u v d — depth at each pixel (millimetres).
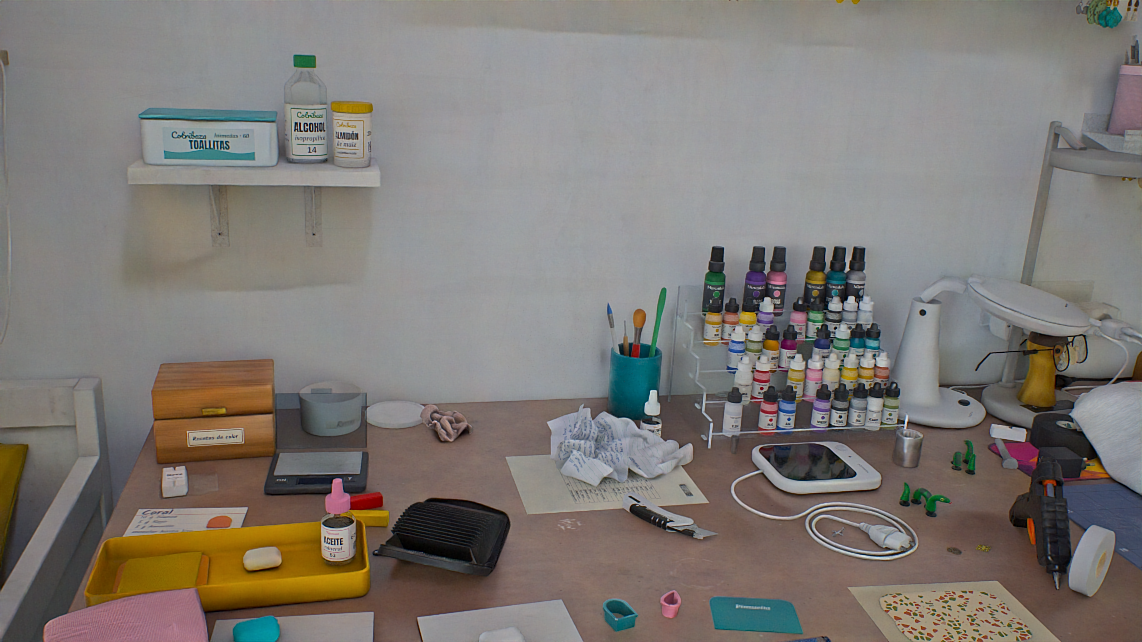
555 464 1342
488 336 1536
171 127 1233
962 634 997
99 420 1389
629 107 1480
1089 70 1637
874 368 1513
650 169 1516
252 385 1287
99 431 1388
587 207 1511
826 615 1022
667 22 1456
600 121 1476
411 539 1053
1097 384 1786
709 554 1130
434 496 1234
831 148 1573
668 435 1459
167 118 1229
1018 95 1621
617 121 1482
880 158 1598
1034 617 1038
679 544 1149
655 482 1304
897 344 1708
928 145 1611
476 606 1006
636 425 1490
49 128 1312
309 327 1468
